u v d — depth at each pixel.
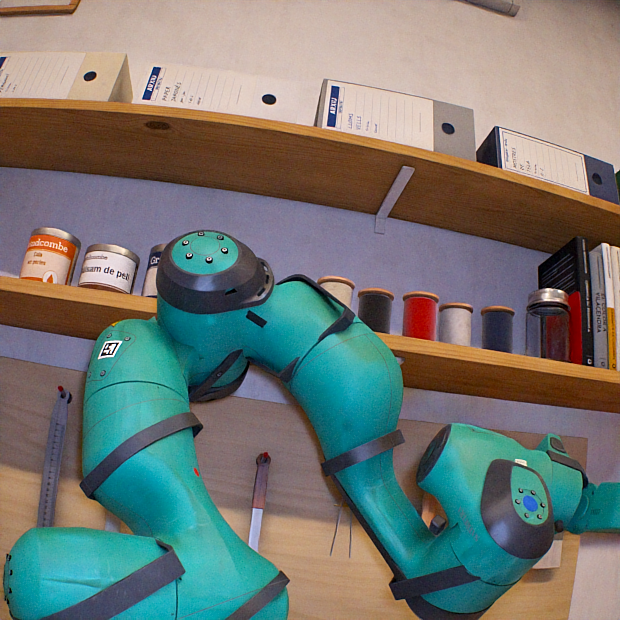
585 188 0.957
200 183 1.070
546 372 0.837
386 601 0.911
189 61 1.179
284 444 0.963
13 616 0.373
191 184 1.076
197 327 0.605
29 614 0.357
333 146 0.909
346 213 1.121
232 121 0.880
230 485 0.933
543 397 0.995
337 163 0.956
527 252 1.156
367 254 1.103
